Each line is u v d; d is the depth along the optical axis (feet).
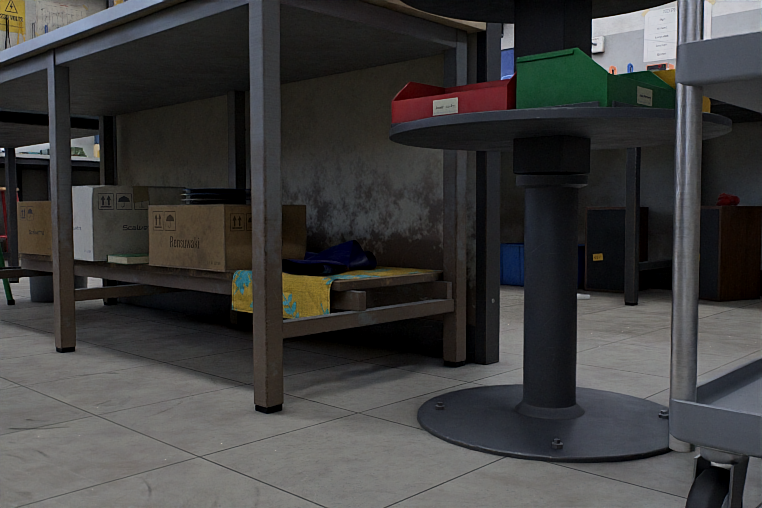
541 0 4.014
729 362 5.841
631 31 11.475
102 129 9.402
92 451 3.710
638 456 3.569
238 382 5.203
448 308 5.605
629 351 6.310
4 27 19.192
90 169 19.976
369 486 3.226
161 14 5.005
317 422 4.209
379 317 5.063
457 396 4.661
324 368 5.660
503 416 4.148
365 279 5.124
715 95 2.558
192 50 5.622
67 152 6.267
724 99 2.650
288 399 4.727
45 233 8.094
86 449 3.741
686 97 2.381
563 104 3.429
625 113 3.280
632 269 9.322
